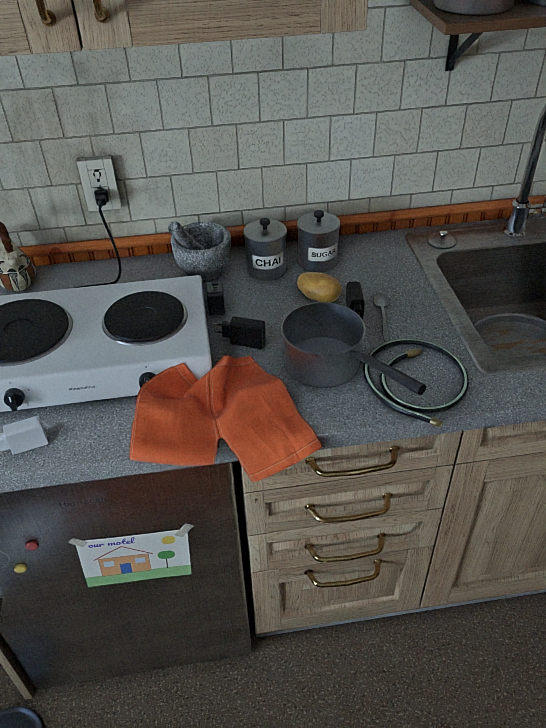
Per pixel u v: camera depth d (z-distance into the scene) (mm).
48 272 1502
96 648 1574
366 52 1319
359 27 990
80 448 1111
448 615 1830
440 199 1570
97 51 1245
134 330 1205
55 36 936
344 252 1535
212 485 1231
